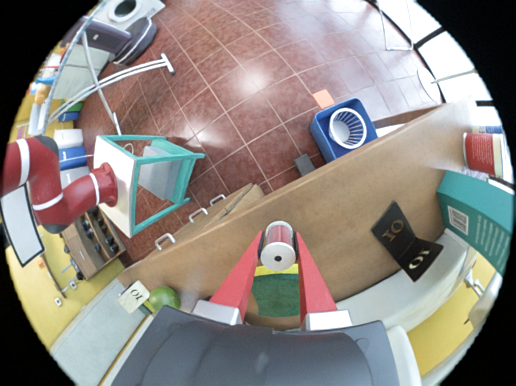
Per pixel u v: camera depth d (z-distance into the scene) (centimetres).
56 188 13.9
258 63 67.3
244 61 67.6
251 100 76.7
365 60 51.5
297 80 68.3
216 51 65.9
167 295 20.6
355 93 63.8
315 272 8.7
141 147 96.6
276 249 11.9
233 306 6.5
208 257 19.2
